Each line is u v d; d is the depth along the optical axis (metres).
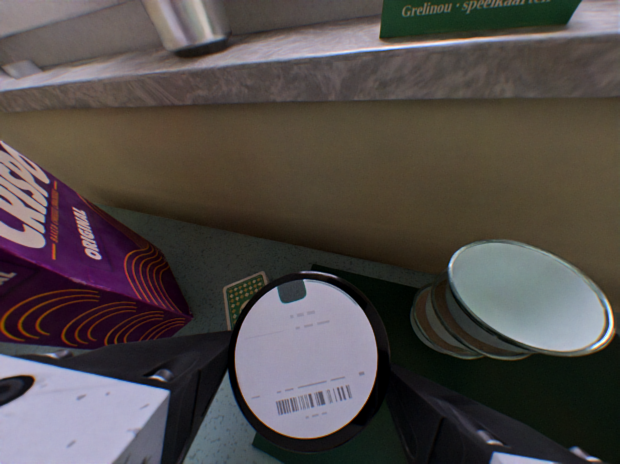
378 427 0.164
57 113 0.264
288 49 0.139
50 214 0.156
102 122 0.250
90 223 0.200
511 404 0.161
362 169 0.186
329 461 0.156
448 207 0.190
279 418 0.073
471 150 0.144
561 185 0.143
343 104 0.147
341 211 0.244
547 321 0.108
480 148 0.141
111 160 0.319
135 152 0.280
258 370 0.077
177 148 0.245
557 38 0.086
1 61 0.387
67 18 0.264
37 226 0.135
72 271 0.137
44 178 0.181
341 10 0.194
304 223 0.291
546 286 0.110
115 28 0.273
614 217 0.149
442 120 0.135
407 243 0.253
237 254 0.299
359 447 0.158
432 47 0.101
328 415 0.074
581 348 0.080
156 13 0.148
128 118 0.229
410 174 0.175
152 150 0.264
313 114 0.159
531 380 0.168
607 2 0.109
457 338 0.122
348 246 0.304
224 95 0.156
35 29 0.311
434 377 0.179
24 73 0.284
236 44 0.188
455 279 0.135
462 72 0.104
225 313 0.246
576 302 0.097
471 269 0.134
